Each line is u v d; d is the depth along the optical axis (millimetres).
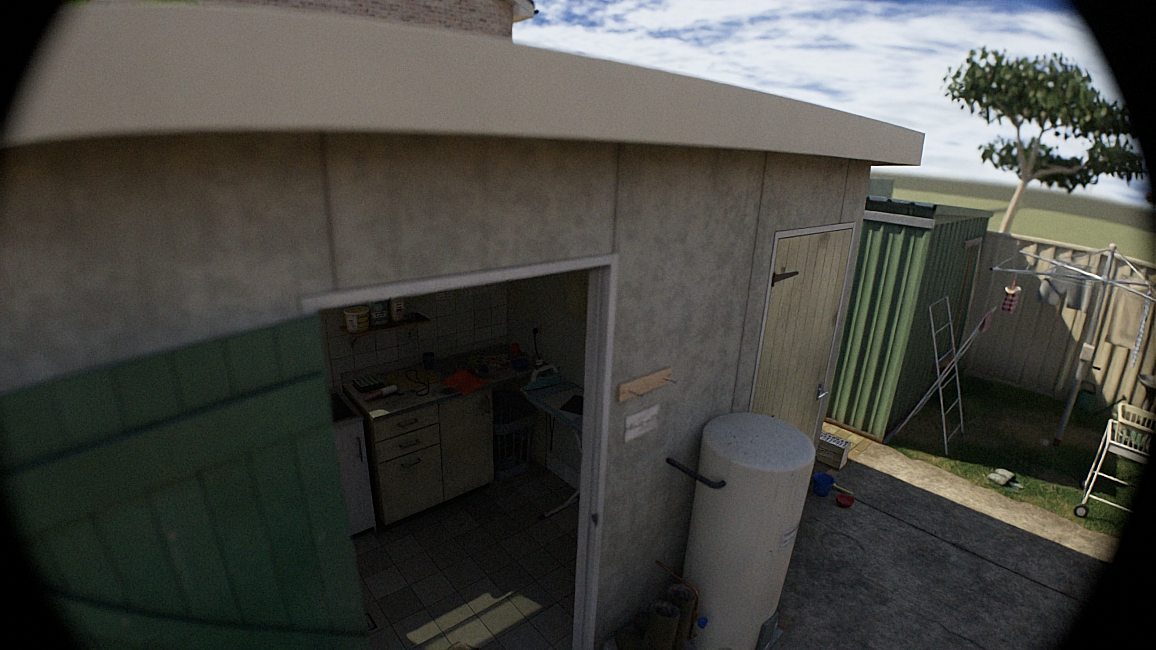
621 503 2151
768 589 2224
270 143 1016
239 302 1055
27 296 797
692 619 2314
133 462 868
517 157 1404
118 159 850
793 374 2929
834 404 4793
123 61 642
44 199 783
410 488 3275
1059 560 2937
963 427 4754
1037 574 2852
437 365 3706
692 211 1955
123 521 881
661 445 2233
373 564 3026
